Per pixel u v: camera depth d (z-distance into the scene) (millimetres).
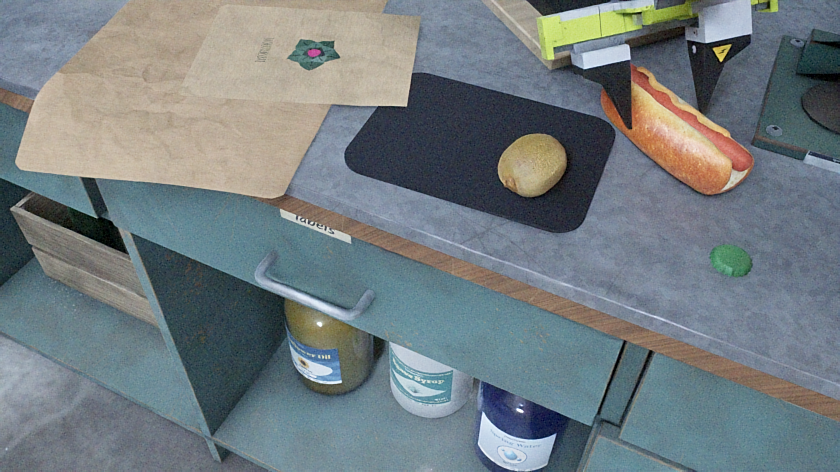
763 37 773
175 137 647
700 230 581
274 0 806
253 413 1301
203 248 799
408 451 1256
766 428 583
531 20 761
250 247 754
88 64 718
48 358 1389
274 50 738
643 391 622
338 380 1288
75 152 657
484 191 602
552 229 574
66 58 728
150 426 1390
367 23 774
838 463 573
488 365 702
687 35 615
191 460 1345
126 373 1352
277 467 1233
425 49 749
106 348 1389
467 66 729
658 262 558
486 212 590
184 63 723
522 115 671
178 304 1040
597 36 587
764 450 602
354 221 608
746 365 514
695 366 540
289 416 1298
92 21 775
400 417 1300
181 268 1017
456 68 727
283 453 1250
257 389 1334
